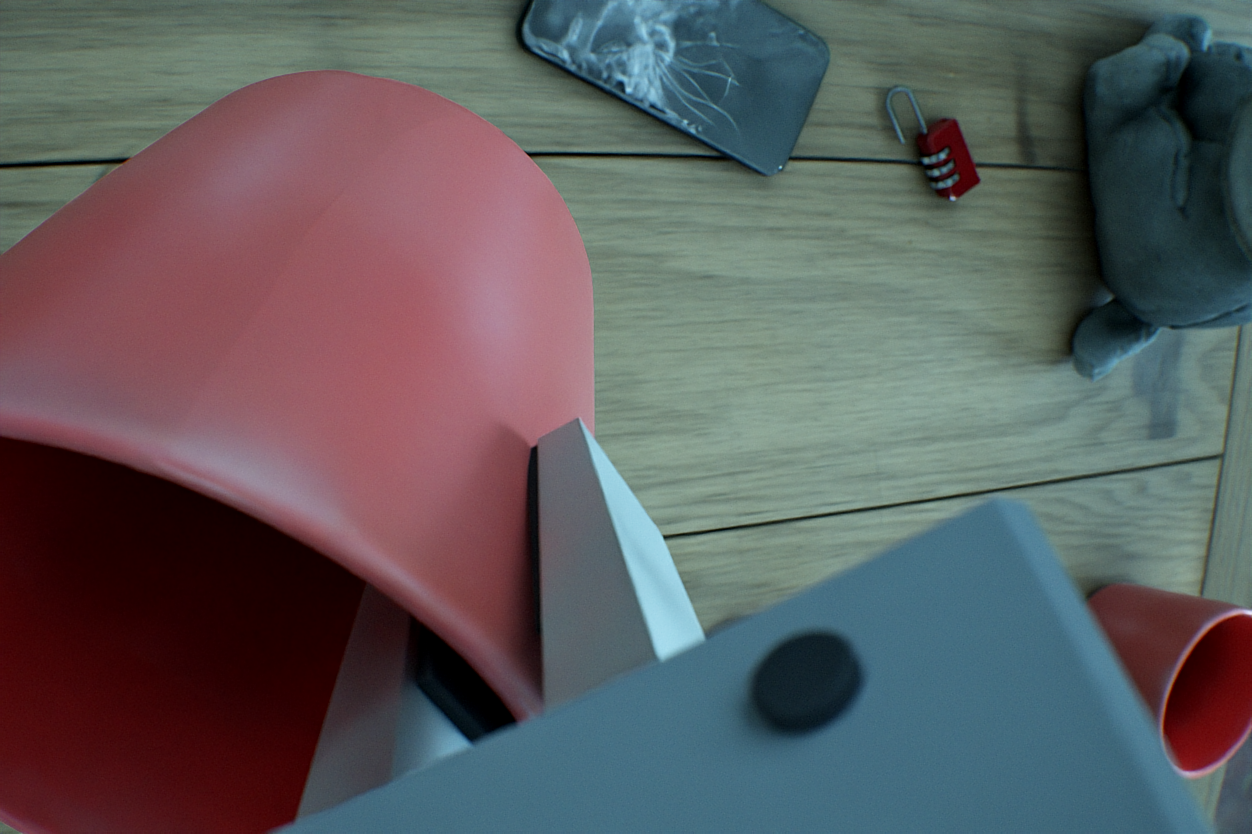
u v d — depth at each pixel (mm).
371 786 111
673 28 539
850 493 652
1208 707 737
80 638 194
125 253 134
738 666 71
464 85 514
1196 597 706
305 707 201
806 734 65
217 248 137
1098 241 670
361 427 125
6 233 448
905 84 609
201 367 120
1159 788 52
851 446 645
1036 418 700
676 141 562
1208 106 606
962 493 688
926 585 68
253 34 471
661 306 578
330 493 116
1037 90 647
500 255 165
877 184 615
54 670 189
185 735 195
